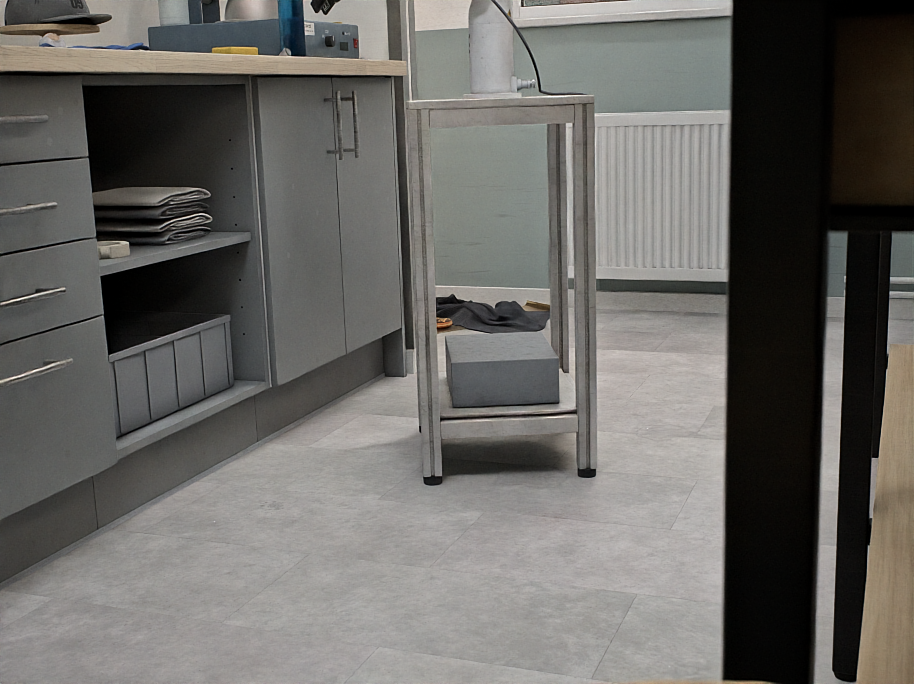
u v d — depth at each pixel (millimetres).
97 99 2746
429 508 2344
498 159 4471
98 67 2037
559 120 2338
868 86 521
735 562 534
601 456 2641
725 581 538
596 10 4308
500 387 2513
